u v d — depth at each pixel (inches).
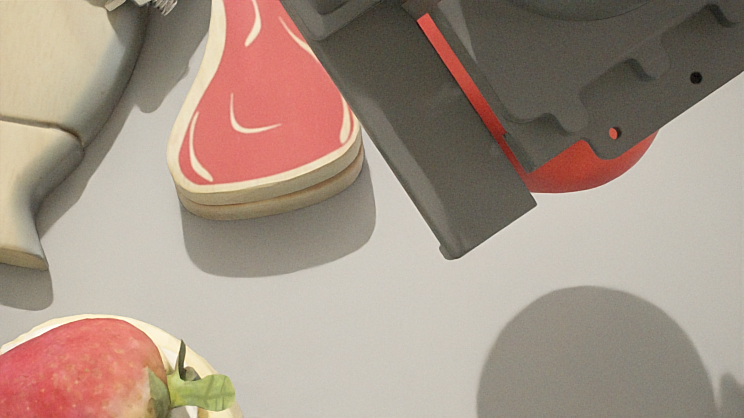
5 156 22.70
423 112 16.95
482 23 16.11
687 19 16.57
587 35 16.22
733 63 16.61
